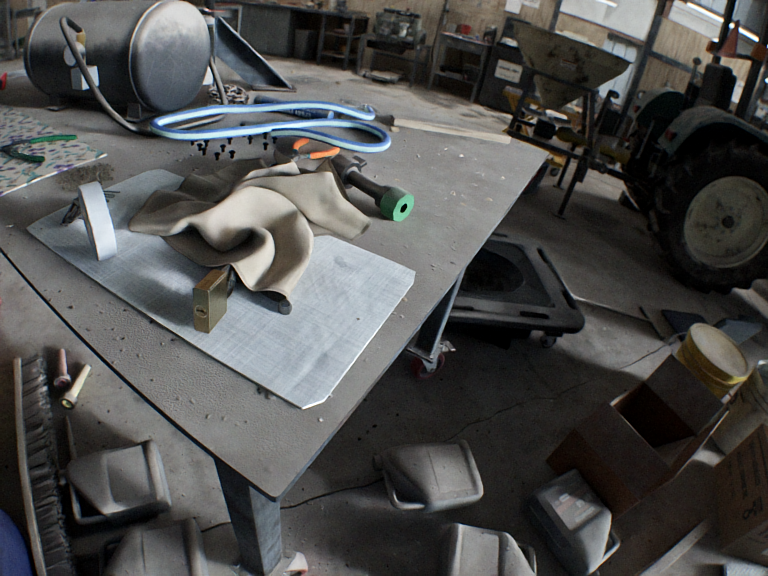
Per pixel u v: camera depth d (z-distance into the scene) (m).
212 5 4.189
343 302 0.389
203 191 0.500
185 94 0.709
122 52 0.578
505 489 1.195
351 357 0.337
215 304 0.318
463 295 1.611
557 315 1.600
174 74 0.647
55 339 1.283
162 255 0.393
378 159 0.708
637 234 3.098
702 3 6.388
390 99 1.119
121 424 1.111
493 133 0.954
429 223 0.551
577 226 2.921
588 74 2.440
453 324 1.634
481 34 5.801
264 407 0.286
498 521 1.106
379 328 0.374
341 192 0.552
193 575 0.761
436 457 1.136
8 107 0.702
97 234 0.329
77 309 0.317
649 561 1.026
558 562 1.017
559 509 1.039
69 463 0.885
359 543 0.999
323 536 0.997
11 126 0.613
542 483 1.228
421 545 1.020
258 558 0.653
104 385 1.199
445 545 0.973
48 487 0.833
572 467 1.197
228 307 0.355
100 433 1.068
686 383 1.294
